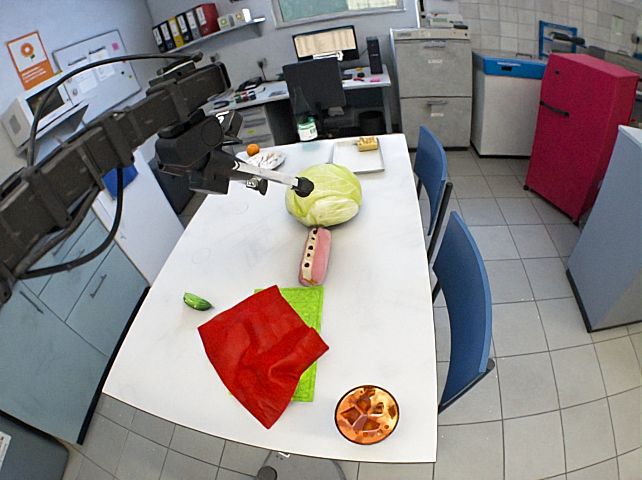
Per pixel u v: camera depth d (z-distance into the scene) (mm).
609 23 1293
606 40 1433
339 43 2102
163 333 685
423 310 596
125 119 201
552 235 1506
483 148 2140
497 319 1249
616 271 816
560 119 1278
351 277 704
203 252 887
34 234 147
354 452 420
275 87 2348
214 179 410
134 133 213
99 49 1647
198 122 313
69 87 1209
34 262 146
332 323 623
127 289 1614
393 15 2014
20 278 138
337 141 1252
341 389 513
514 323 1204
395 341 561
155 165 2249
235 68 2587
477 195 1924
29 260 142
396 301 628
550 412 847
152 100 219
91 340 1286
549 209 1666
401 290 646
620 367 816
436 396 460
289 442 453
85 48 1507
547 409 862
